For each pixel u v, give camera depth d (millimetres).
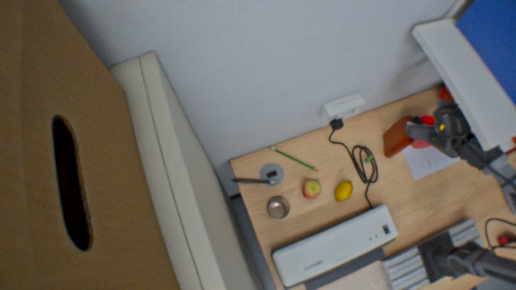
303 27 435
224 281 274
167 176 306
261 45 444
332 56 550
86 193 158
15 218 88
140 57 360
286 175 905
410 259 762
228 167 1004
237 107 612
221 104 575
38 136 125
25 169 108
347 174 903
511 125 430
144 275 196
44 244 103
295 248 758
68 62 189
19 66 119
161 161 311
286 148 935
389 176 897
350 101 763
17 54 120
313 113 812
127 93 342
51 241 108
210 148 775
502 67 438
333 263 741
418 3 463
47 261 101
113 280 148
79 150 168
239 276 444
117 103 288
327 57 548
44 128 133
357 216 798
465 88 456
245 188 892
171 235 284
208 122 628
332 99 764
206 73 461
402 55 655
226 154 868
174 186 302
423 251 763
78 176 302
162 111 332
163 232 285
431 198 867
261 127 768
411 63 722
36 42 148
